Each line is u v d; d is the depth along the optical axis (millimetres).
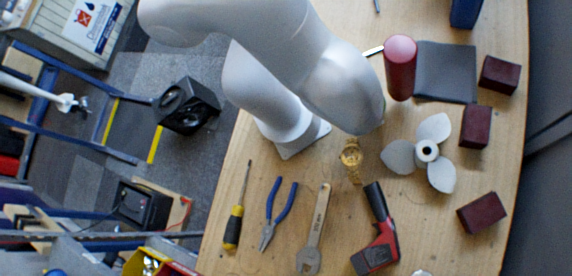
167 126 1741
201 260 701
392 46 433
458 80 575
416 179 572
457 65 583
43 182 2541
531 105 577
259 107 479
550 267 353
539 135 491
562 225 352
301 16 247
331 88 298
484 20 584
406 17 654
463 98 564
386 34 663
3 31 1801
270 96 474
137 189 1806
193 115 1781
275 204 667
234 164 727
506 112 531
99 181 2189
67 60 2366
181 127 1841
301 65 293
